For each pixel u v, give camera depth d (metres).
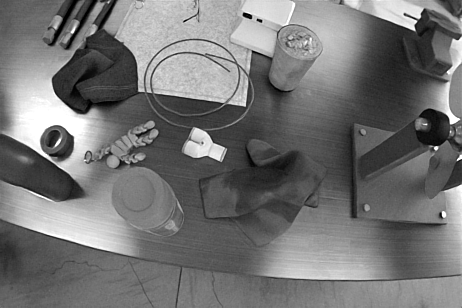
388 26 0.699
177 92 0.530
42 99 0.498
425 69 0.629
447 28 0.560
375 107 0.574
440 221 0.473
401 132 0.378
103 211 0.435
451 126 0.317
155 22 0.595
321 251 0.448
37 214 0.416
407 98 0.599
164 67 0.549
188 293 1.185
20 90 0.501
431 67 0.615
